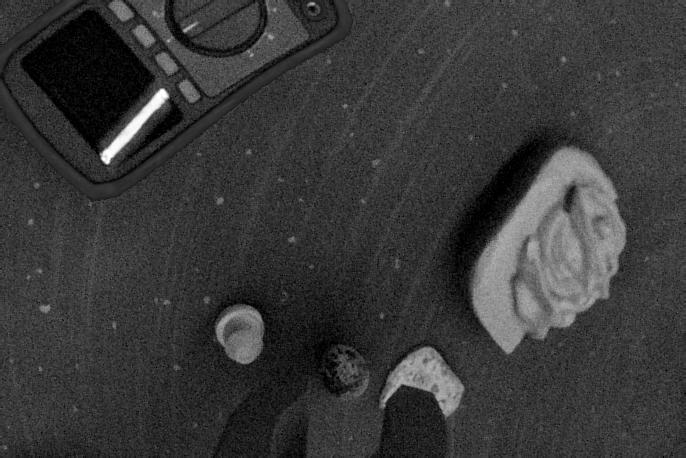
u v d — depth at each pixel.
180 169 0.235
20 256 0.258
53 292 0.269
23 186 0.239
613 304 0.264
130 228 0.251
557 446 0.336
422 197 0.237
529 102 0.201
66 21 0.161
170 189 0.240
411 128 0.218
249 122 0.222
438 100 0.209
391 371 0.291
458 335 0.281
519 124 0.209
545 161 0.196
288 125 0.222
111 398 0.306
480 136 0.216
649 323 0.271
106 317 0.277
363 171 0.232
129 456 0.330
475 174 0.228
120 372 0.296
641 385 0.304
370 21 0.190
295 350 0.288
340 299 0.270
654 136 0.192
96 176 0.192
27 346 0.287
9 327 0.281
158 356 0.290
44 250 0.257
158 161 0.190
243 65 0.173
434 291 0.266
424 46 0.194
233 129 0.224
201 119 0.183
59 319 0.278
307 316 0.276
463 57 0.194
